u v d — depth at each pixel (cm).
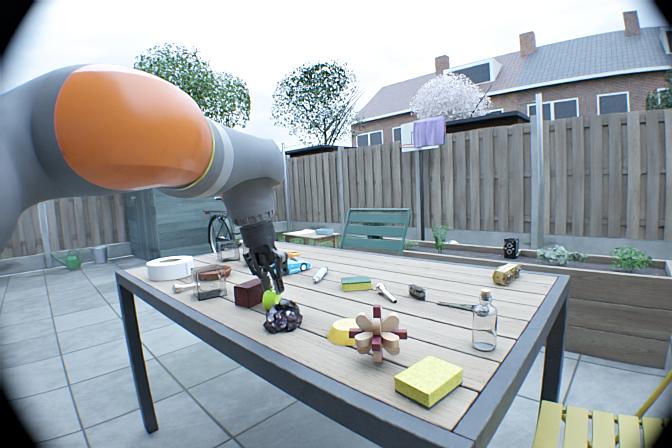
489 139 475.7
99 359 194.5
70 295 333.4
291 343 59.6
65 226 493.7
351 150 661.5
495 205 484.2
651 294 149.0
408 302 77.7
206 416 143.5
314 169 743.5
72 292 344.9
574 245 413.9
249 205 68.3
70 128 25.1
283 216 821.3
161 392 161.7
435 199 547.0
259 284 81.5
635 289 154.3
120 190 31.4
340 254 138.0
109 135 26.0
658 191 341.0
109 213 543.2
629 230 367.2
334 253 140.7
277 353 56.1
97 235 530.2
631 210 363.7
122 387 164.6
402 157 585.6
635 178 357.0
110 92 25.8
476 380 44.9
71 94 25.0
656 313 147.6
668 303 143.3
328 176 715.0
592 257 203.2
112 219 549.9
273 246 73.5
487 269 103.0
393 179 601.7
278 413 145.7
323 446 124.3
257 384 169.7
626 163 364.4
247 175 58.1
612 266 179.7
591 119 382.6
